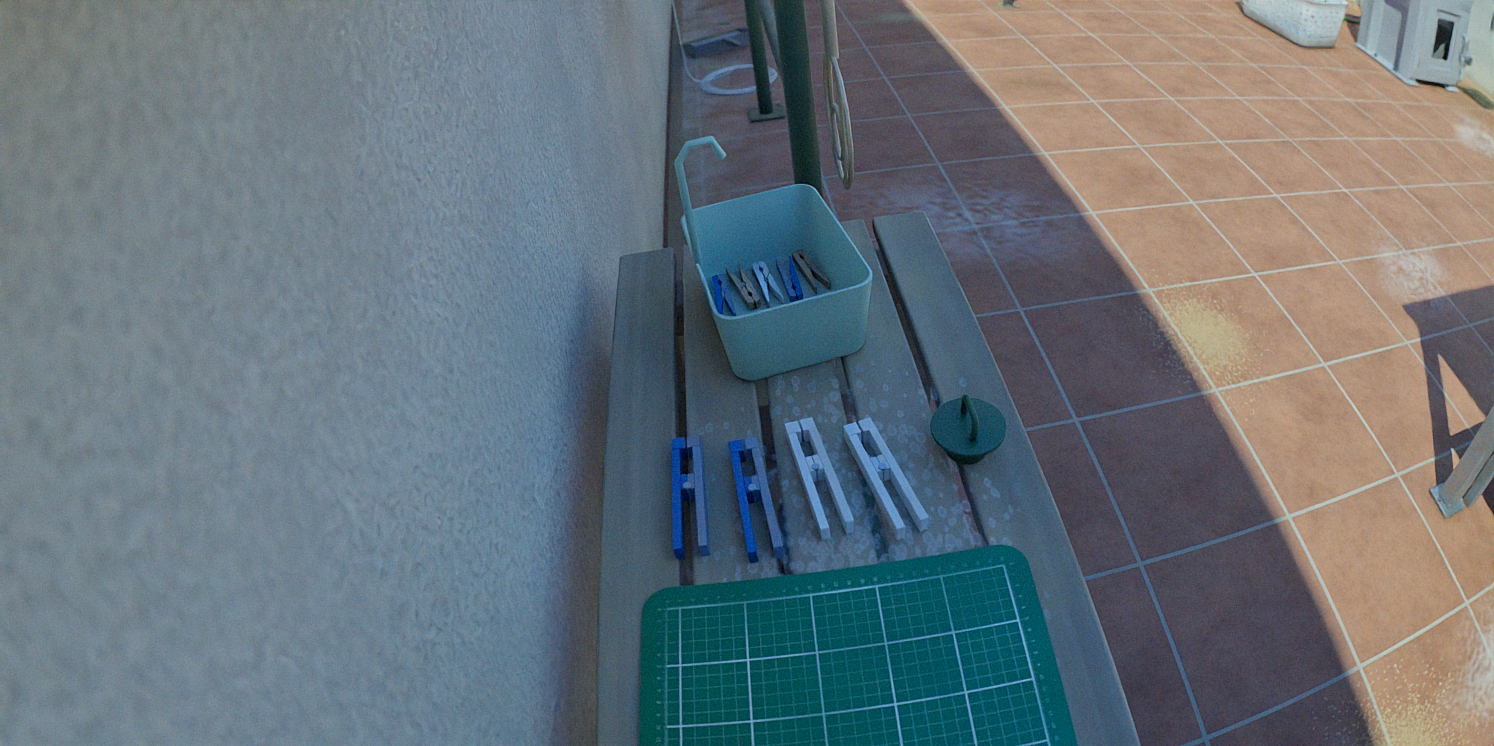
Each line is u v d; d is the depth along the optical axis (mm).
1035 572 555
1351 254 1467
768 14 1407
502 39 666
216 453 229
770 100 2193
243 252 261
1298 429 1132
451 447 459
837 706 494
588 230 977
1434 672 726
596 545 776
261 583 240
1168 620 934
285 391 284
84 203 164
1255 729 775
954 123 2073
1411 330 1251
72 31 148
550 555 619
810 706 497
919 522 593
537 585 571
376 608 326
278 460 270
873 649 525
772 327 701
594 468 827
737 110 2279
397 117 427
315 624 270
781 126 2160
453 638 403
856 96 2266
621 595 587
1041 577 550
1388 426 1087
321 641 271
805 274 847
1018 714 468
